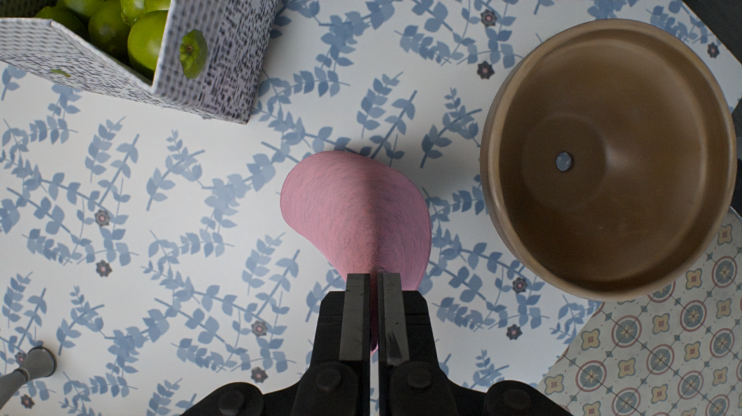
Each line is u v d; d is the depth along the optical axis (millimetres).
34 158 467
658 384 1384
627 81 441
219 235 493
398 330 96
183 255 493
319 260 505
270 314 509
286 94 479
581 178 504
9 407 502
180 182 483
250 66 429
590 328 1337
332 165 338
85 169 473
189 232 491
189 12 286
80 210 479
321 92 481
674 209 442
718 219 397
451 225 510
